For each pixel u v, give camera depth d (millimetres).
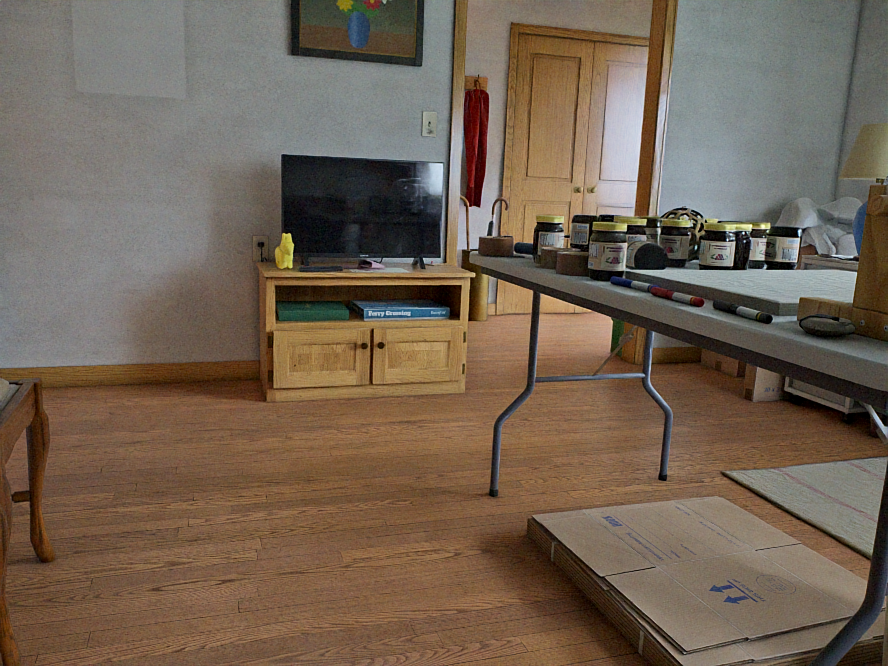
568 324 5342
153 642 1511
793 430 3072
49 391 3218
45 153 3103
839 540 2078
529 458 2633
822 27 4091
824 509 2277
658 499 2320
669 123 3931
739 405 3413
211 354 3468
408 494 2286
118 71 3122
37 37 3012
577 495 2327
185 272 3361
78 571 1770
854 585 1715
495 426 2253
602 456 2682
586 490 2369
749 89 4033
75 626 1554
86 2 3039
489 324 5222
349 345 3230
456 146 3602
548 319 5519
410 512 2160
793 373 1058
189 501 2177
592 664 1495
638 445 2814
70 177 3148
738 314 1200
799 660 1464
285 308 3244
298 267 3126
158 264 3321
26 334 3219
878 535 1086
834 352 949
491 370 3895
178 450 2580
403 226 3389
